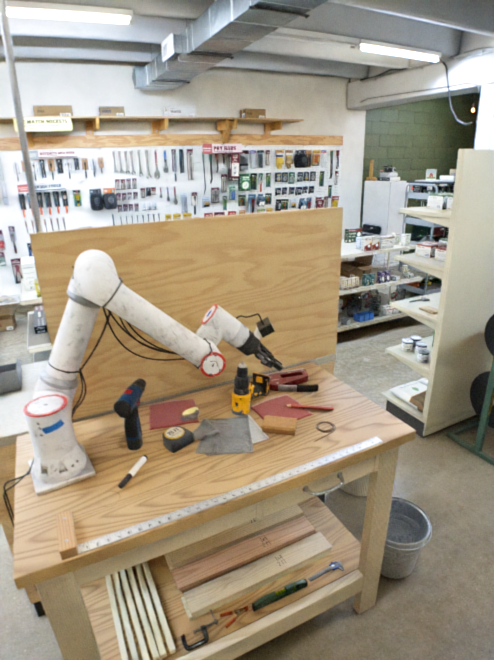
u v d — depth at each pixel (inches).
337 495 90.99
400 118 285.32
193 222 57.01
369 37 167.96
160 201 230.18
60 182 199.33
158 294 58.05
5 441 54.84
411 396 113.18
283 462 48.68
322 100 255.45
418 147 300.51
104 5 125.03
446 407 108.70
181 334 46.43
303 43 188.87
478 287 98.83
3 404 62.31
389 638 61.71
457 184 86.15
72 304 46.60
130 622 56.23
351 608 66.66
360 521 83.89
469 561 73.67
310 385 63.38
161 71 171.90
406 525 76.16
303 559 63.72
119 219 223.59
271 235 62.96
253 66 214.23
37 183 200.83
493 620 63.11
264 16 108.55
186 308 60.59
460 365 105.53
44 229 208.79
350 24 162.17
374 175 290.74
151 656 51.89
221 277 61.50
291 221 63.71
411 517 75.10
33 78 187.55
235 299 63.70
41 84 189.76
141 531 39.48
